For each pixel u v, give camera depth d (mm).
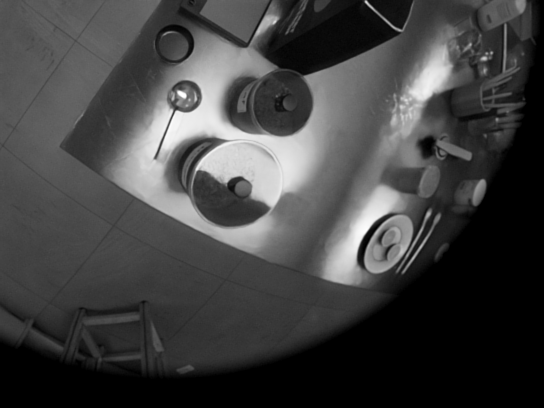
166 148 551
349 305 1067
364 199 551
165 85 618
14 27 1512
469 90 571
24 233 1184
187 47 645
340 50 441
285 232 528
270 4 686
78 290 1101
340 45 432
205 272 1181
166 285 1147
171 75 625
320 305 1086
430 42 687
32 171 1298
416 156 584
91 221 1244
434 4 726
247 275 1177
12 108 1386
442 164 575
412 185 512
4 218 1198
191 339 1017
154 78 621
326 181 567
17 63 1458
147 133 586
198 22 663
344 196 555
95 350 862
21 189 1262
